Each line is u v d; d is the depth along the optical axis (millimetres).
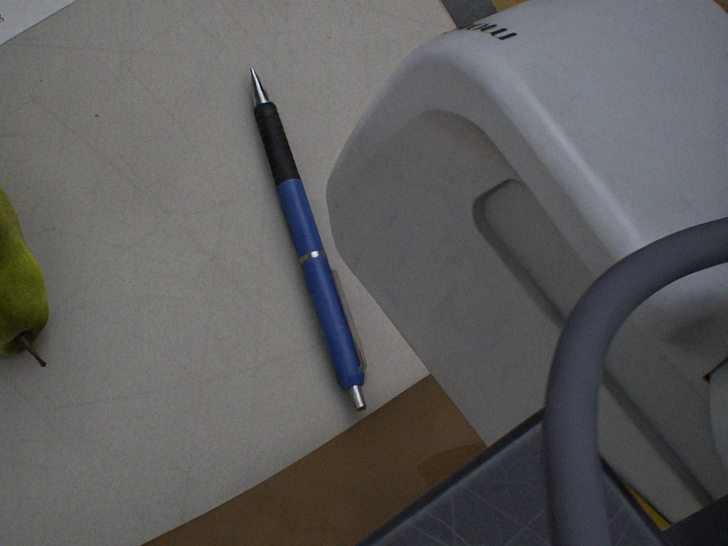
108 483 432
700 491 192
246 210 463
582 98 179
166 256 458
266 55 483
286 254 456
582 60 183
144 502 429
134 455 435
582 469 101
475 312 214
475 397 223
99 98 481
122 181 469
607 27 190
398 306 231
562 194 173
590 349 111
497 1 1352
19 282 424
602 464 142
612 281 118
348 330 437
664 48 191
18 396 443
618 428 198
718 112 187
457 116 188
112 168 471
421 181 210
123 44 488
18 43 490
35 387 444
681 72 189
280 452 432
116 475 433
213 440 435
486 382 219
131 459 434
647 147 178
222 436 435
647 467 196
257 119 467
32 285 428
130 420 439
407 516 139
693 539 145
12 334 428
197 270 456
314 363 442
